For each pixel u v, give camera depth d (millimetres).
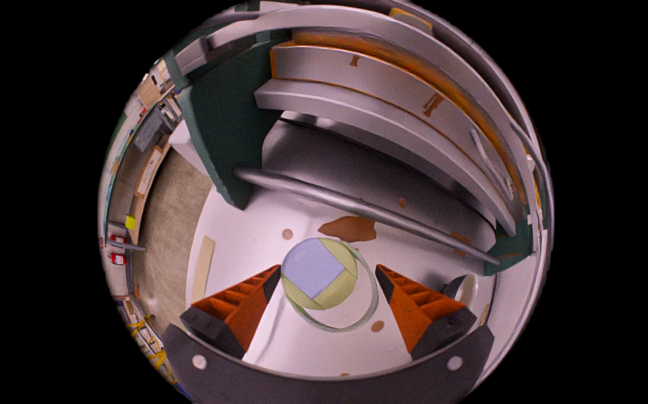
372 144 194
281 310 134
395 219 115
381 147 195
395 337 135
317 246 119
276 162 172
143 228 723
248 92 78
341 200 114
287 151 177
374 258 157
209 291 125
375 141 196
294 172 171
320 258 120
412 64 55
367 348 129
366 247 159
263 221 154
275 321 129
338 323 136
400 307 67
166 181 905
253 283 90
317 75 80
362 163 184
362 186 176
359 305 143
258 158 148
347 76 76
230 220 150
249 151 125
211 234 143
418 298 63
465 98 52
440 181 197
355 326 84
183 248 813
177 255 785
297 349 122
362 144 183
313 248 118
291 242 152
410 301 59
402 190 182
